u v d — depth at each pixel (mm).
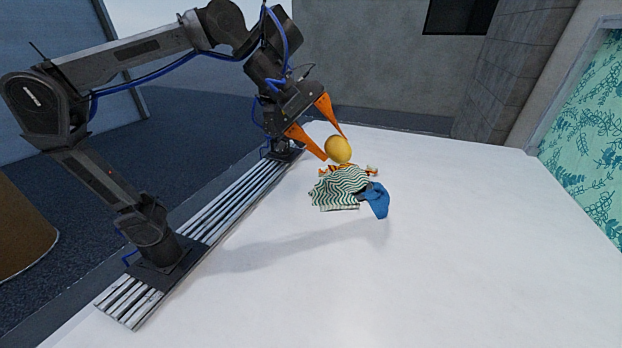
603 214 694
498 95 1879
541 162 1033
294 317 482
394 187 872
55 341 447
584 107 861
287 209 767
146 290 508
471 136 2312
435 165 1011
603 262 595
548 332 458
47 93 299
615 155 699
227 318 480
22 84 286
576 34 1302
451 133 3162
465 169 983
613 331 460
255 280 552
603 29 832
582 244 644
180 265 546
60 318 1201
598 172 742
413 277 559
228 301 510
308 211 759
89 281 1376
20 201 1426
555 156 954
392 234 675
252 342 444
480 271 573
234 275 563
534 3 1620
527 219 727
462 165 1011
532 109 1568
